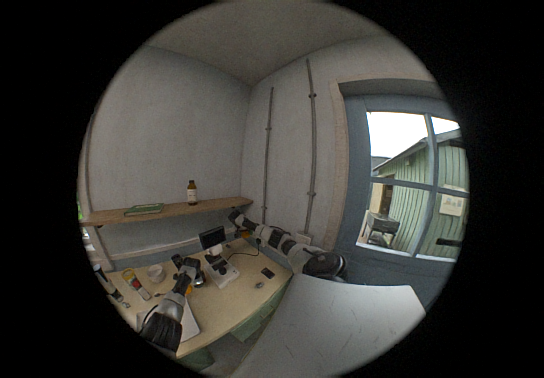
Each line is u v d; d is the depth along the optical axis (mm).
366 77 195
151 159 337
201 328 137
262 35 213
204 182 639
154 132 313
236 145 794
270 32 192
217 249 412
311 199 457
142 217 233
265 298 364
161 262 373
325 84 341
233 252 713
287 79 484
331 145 391
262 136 676
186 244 540
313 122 410
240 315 252
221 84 534
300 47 291
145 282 182
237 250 746
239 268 560
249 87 736
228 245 754
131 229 243
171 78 248
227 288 390
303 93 434
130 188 249
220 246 428
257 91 696
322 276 130
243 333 255
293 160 530
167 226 444
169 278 302
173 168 458
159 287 215
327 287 80
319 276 133
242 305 307
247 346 279
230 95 628
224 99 603
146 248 307
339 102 323
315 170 443
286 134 544
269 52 355
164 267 352
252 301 338
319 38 190
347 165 411
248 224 537
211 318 199
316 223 463
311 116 432
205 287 354
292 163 536
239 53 342
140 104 178
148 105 221
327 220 426
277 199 620
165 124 352
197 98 448
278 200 615
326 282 88
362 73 199
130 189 250
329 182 415
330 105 357
